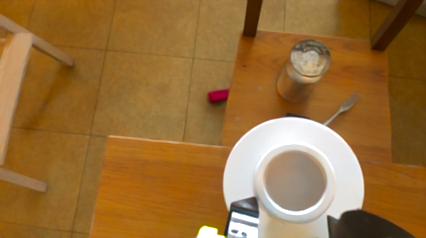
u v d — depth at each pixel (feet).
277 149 1.128
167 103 4.278
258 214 0.983
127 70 4.389
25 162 4.115
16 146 4.163
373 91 2.720
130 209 1.614
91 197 4.010
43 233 3.915
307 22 4.531
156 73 4.376
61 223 3.941
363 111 2.682
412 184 1.630
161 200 1.623
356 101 2.702
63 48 4.470
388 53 4.416
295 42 2.827
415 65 4.374
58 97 4.309
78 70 4.394
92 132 4.197
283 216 1.081
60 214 3.966
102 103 4.285
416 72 4.351
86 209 3.978
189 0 4.624
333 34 4.486
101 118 4.239
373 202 1.612
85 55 4.444
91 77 4.370
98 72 4.385
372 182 1.634
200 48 4.455
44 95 4.317
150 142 1.690
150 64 4.406
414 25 4.513
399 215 1.596
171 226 1.594
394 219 1.592
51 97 4.310
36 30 4.539
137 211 1.612
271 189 1.280
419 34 4.481
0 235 3.907
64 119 4.240
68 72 4.389
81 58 4.434
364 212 0.623
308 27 4.513
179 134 4.182
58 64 4.417
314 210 1.070
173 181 1.643
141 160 1.669
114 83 4.348
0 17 3.168
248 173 1.347
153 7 4.603
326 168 1.091
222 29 4.517
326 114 2.678
